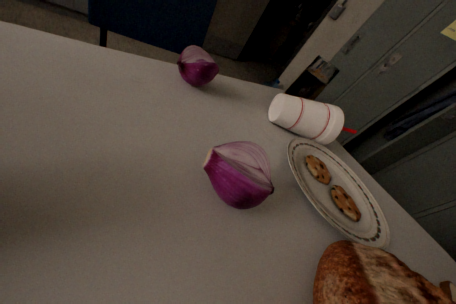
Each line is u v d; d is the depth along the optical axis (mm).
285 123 376
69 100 197
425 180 1160
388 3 1271
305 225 242
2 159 138
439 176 1118
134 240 142
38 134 160
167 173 195
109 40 1650
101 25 586
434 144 1129
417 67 1173
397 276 157
